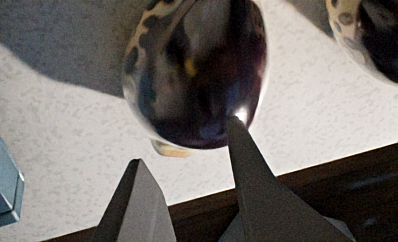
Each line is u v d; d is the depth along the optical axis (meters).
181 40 0.143
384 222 1.725
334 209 1.623
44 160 0.196
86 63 0.174
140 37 0.153
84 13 0.163
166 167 0.212
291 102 0.205
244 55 0.145
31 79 0.174
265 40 0.154
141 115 0.156
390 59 0.159
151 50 0.148
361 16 0.157
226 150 0.213
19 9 0.158
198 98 0.143
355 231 1.720
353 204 1.628
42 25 0.163
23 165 0.195
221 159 0.216
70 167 0.200
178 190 0.221
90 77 0.178
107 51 0.173
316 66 0.197
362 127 0.222
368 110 0.217
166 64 0.144
